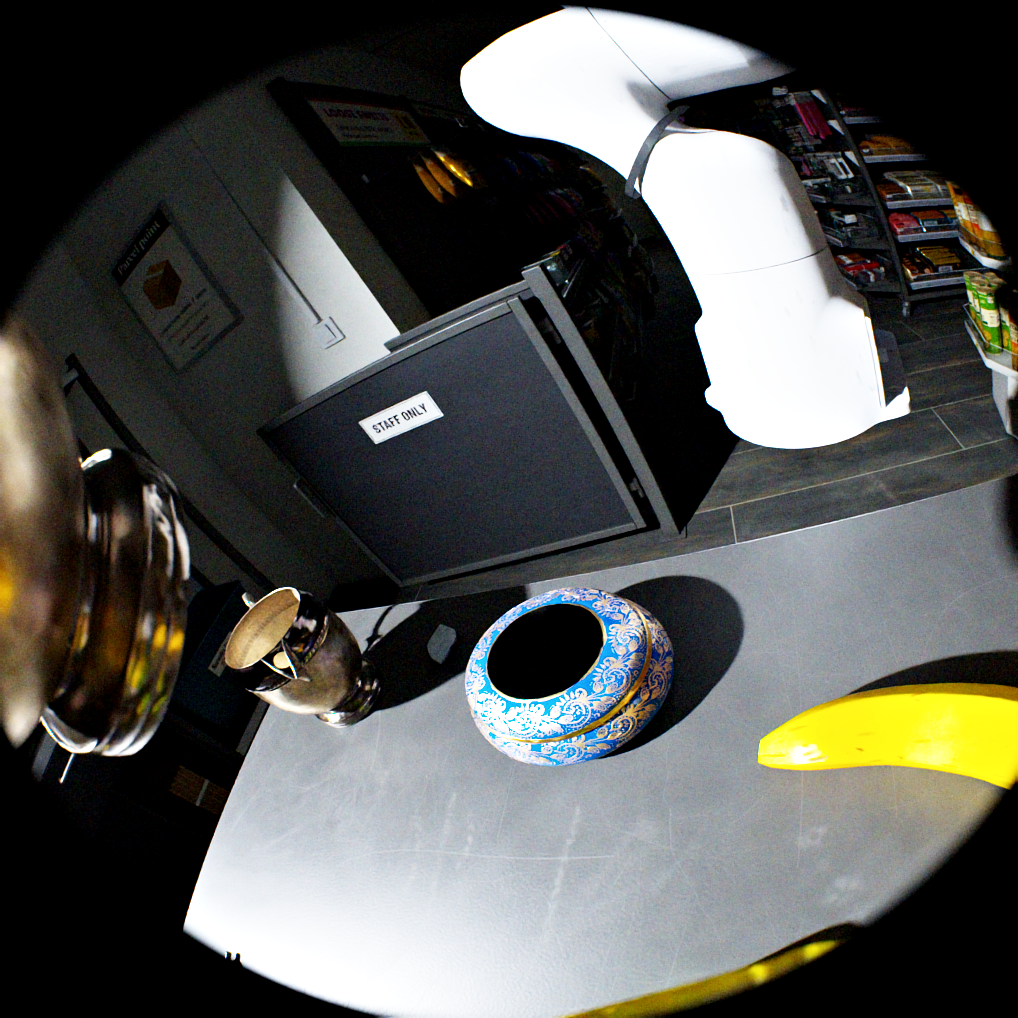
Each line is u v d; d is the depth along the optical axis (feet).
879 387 0.946
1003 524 0.621
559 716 0.690
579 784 0.712
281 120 3.108
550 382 4.169
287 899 0.670
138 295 4.172
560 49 0.566
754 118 8.269
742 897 0.440
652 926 0.456
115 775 2.688
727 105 14.095
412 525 5.534
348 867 0.713
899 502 4.105
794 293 0.850
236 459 5.920
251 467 5.974
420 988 0.448
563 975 0.425
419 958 0.506
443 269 5.049
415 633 1.201
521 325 3.835
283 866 0.750
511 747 0.732
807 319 0.882
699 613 0.877
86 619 0.167
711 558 0.964
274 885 0.708
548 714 0.698
